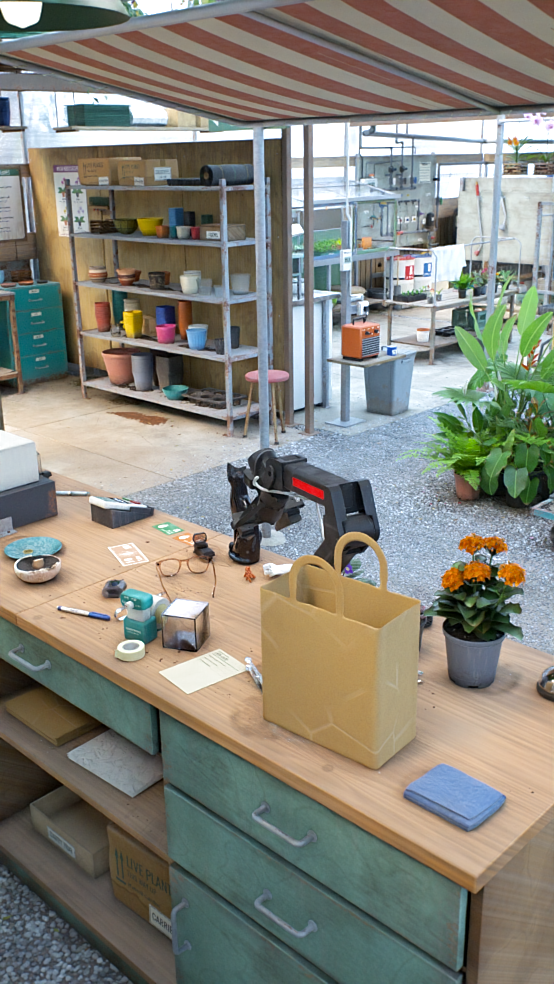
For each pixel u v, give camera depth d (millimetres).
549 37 2141
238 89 3076
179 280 7463
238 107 3461
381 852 1484
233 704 1757
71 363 9293
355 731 1566
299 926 1688
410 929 1481
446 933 1426
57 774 2290
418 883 1442
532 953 1571
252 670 1872
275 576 2289
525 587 4326
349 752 1587
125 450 6474
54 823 2582
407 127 12148
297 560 1551
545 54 2283
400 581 4413
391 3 2064
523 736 1643
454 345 9769
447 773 1519
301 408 7455
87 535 2564
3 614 2171
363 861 1520
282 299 6734
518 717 1698
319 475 1764
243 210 6790
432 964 1467
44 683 2155
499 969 1483
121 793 2212
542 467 5474
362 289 11357
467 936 1464
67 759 2342
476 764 1571
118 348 7911
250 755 1632
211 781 1772
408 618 1542
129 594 1964
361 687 1532
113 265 8010
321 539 4912
